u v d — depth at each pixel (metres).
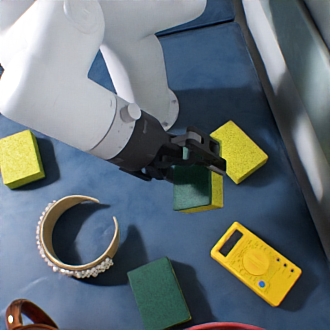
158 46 0.591
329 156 0.555
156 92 0.645
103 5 0.476
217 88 0.768
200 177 0.512
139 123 0.424
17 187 0.713
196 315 0.589
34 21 0.368
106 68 0.820
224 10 0.855
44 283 0.634
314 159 0.651
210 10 0.853
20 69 0.344
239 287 0.600
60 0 0.365
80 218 0.678
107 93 0.406
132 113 0.399
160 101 0.676
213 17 0.856
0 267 0.653
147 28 0.509
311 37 0.531
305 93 0.594
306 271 0.601
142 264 0.631
